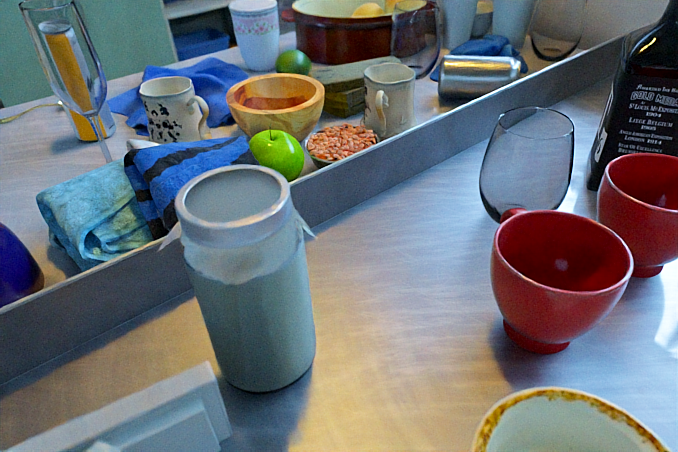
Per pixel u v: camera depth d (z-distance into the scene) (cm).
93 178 52.7
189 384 27.6
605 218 46.1
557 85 76.3
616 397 38.5
